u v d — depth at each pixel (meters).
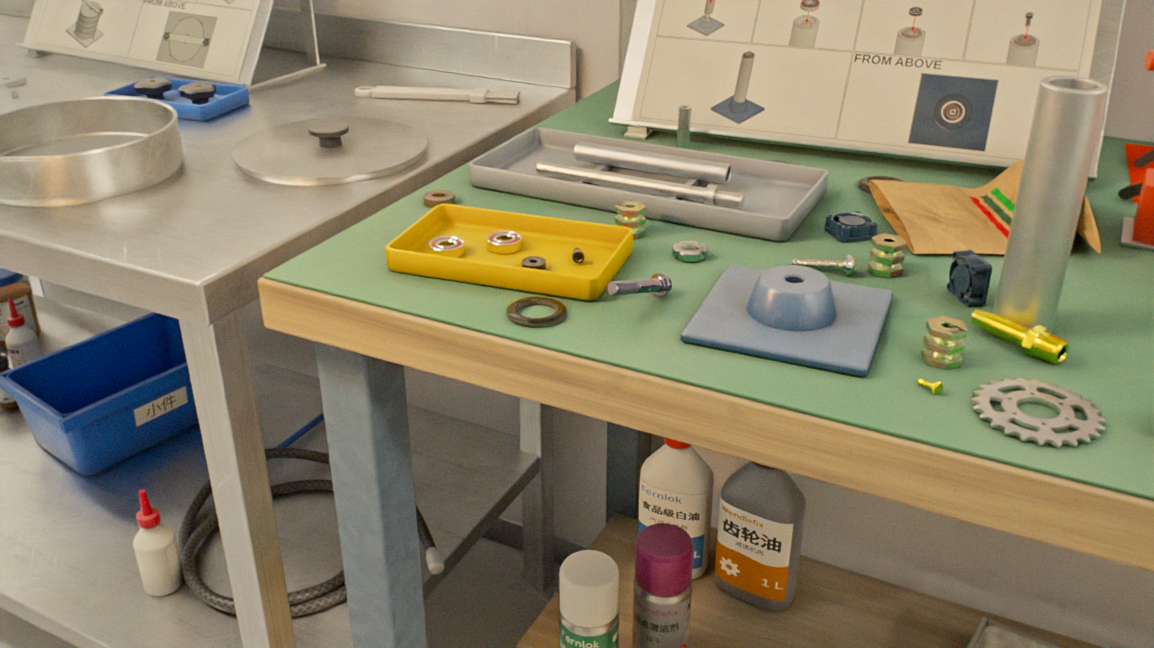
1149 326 0.696
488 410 1.659
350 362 0.805
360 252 0.815
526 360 0.686
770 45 1.037
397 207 0.902
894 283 0.758
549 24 1.327
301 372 1.835
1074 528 0.554
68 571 1.326
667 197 0.911
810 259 0.797
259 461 0.961
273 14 1.498
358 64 1.441
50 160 0.938
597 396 0.671
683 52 1.068
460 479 1.494
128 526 1.407
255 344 1.862
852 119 1.001
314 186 1.007
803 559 1.412
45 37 1.486
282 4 1.516
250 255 0.861
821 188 0.896
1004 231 0.840
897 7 0.999
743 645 1.272
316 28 1.472
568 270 0.776
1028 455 0.565
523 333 0.693
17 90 1.262
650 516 1.348
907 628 1.296
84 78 1.380
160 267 0.840
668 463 1.311
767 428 0.619
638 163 0.945
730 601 1.340
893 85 0.991
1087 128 0.614
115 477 1.506
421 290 0.753
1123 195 0.900
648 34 1.084
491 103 1.265
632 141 0.993
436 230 0.846
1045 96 0.619
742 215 0.829
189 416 1.607
